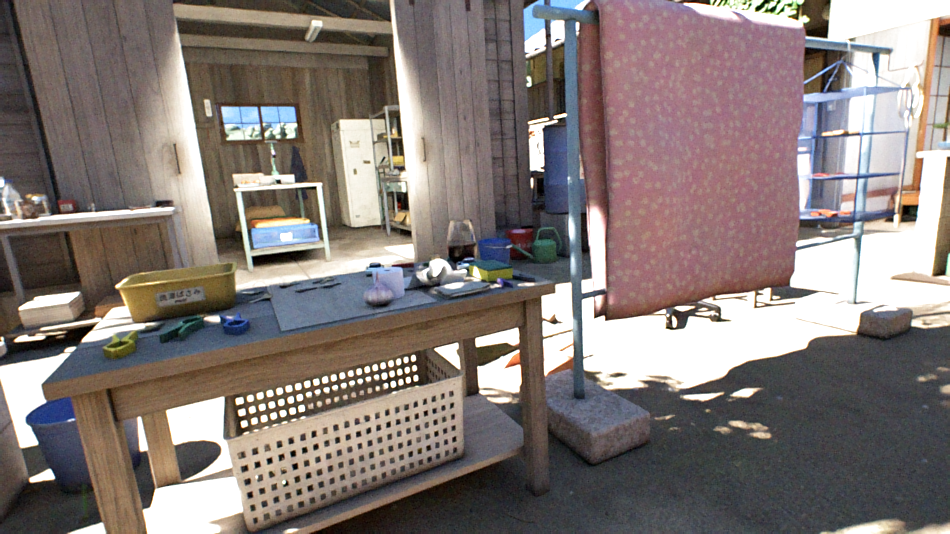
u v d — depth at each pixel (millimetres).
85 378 699
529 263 4071
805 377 1725
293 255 5336
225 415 994
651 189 1319
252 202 7612
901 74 5049
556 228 4291
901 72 5043
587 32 1334
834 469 1222
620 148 1299
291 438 1213
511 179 4383
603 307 1541
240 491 933
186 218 3172
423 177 3901
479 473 1296
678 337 2185
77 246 2927
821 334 2115
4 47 2706
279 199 7788
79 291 3019
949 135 3979
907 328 2073
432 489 1243
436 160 3932
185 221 3236
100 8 2814
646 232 1355
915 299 2507
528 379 1128
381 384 1309
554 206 4240
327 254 4796
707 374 1797
